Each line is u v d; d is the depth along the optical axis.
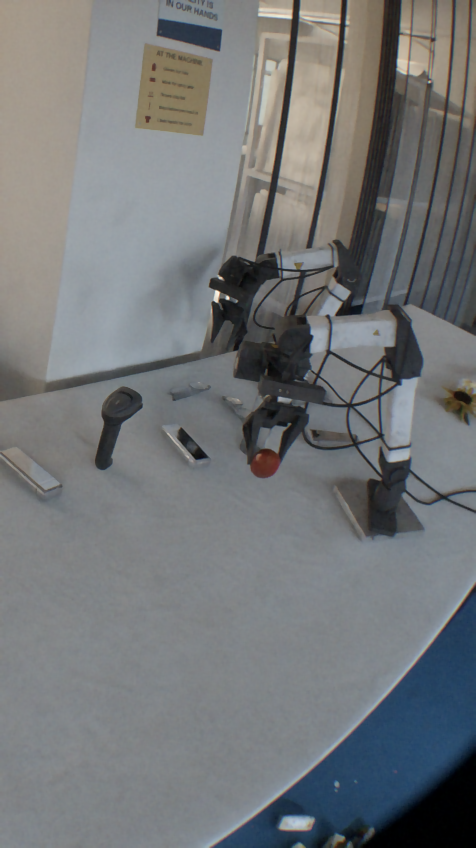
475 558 0.880
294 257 1.488
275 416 0.994
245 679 0.703
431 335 2.145
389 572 0.892
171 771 0.558
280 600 0.860
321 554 0.963
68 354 1.602
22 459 1.197
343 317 0.988
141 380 1.616
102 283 1.566
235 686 0.692
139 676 0.725
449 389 1.574
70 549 0.991
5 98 1.659
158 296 1.684
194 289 1.749
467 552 0.904
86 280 1.537
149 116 1.439
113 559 0.969
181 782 0.539
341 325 0.970
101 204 1.472
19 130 1.607
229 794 0.508
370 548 0.966
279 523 1.060
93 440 1.329
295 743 0.571
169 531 1.044
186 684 0.706
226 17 1.443
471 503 1.062
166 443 1.330
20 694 0.691
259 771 0.536
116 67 1.347
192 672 0.728
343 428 1.417
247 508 1.109
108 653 0.769
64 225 1.460
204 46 1.439
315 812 0.914
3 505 1.092
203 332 1.845
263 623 0.813
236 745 0.587
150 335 1.728
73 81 1.363
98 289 1.567
